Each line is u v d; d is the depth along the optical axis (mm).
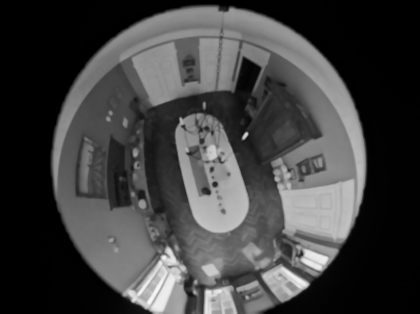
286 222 2864
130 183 2289
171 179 3364
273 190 3290
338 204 610
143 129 3010
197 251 2665
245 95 4663
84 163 743
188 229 2914
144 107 4017
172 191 3255
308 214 1748
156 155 3584
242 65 3051
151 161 3105
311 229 1423
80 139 625
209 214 2421
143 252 1472
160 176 3378
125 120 2375
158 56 1801
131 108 2672
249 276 1961
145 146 2841
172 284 1267
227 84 4288
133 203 2131
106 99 1247
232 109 4268
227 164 2785
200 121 3152
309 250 950
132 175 2345
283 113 1746
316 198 1485
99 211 875
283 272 1449
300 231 1935
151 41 973
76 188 437
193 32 1130
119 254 751
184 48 1853
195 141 2950
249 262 2455
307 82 868
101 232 673
